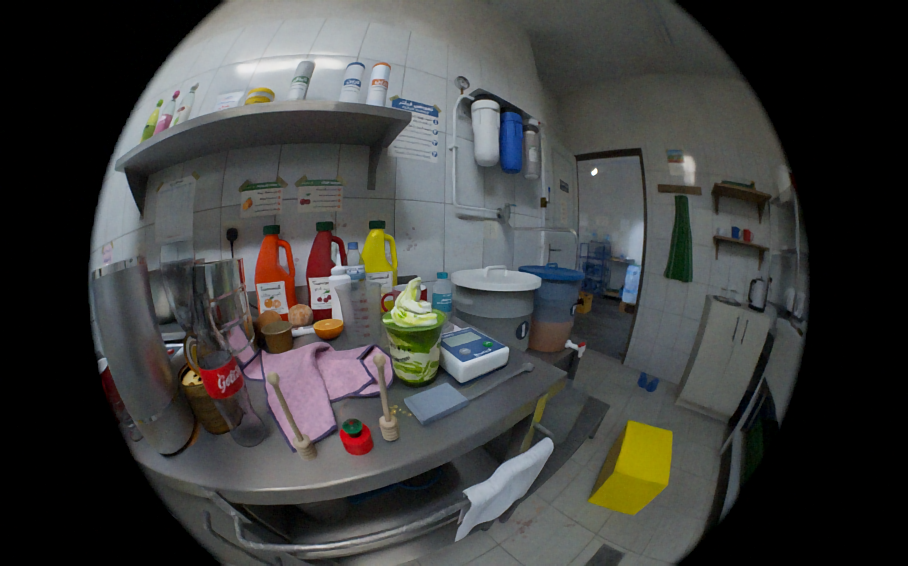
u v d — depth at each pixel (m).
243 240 0.469
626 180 3.486
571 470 0.743
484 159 0.775
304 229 0.580
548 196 1.086
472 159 0.859
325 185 0.586
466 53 0.716
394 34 0.520
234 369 0.138
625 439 0.605
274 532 0.125
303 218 0.572
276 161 0.478
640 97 1.008
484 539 0.454
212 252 0.410
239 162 0.403
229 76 0.235
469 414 0.252
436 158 0.771
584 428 0.770
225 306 0.226
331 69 0.465
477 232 0.940
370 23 0.444
